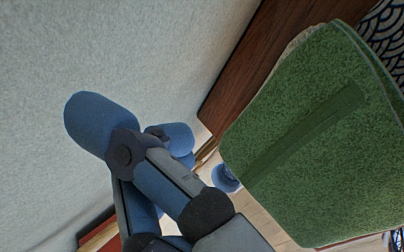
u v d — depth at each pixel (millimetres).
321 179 275
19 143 145
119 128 55
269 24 282
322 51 198
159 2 149
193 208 55
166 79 234
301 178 287
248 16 277
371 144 226
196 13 190
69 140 183
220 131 417
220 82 358
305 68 212
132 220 64
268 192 328
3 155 142
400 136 212
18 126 135
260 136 277
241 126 281
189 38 210
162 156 56
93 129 55
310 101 227
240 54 319
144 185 58
